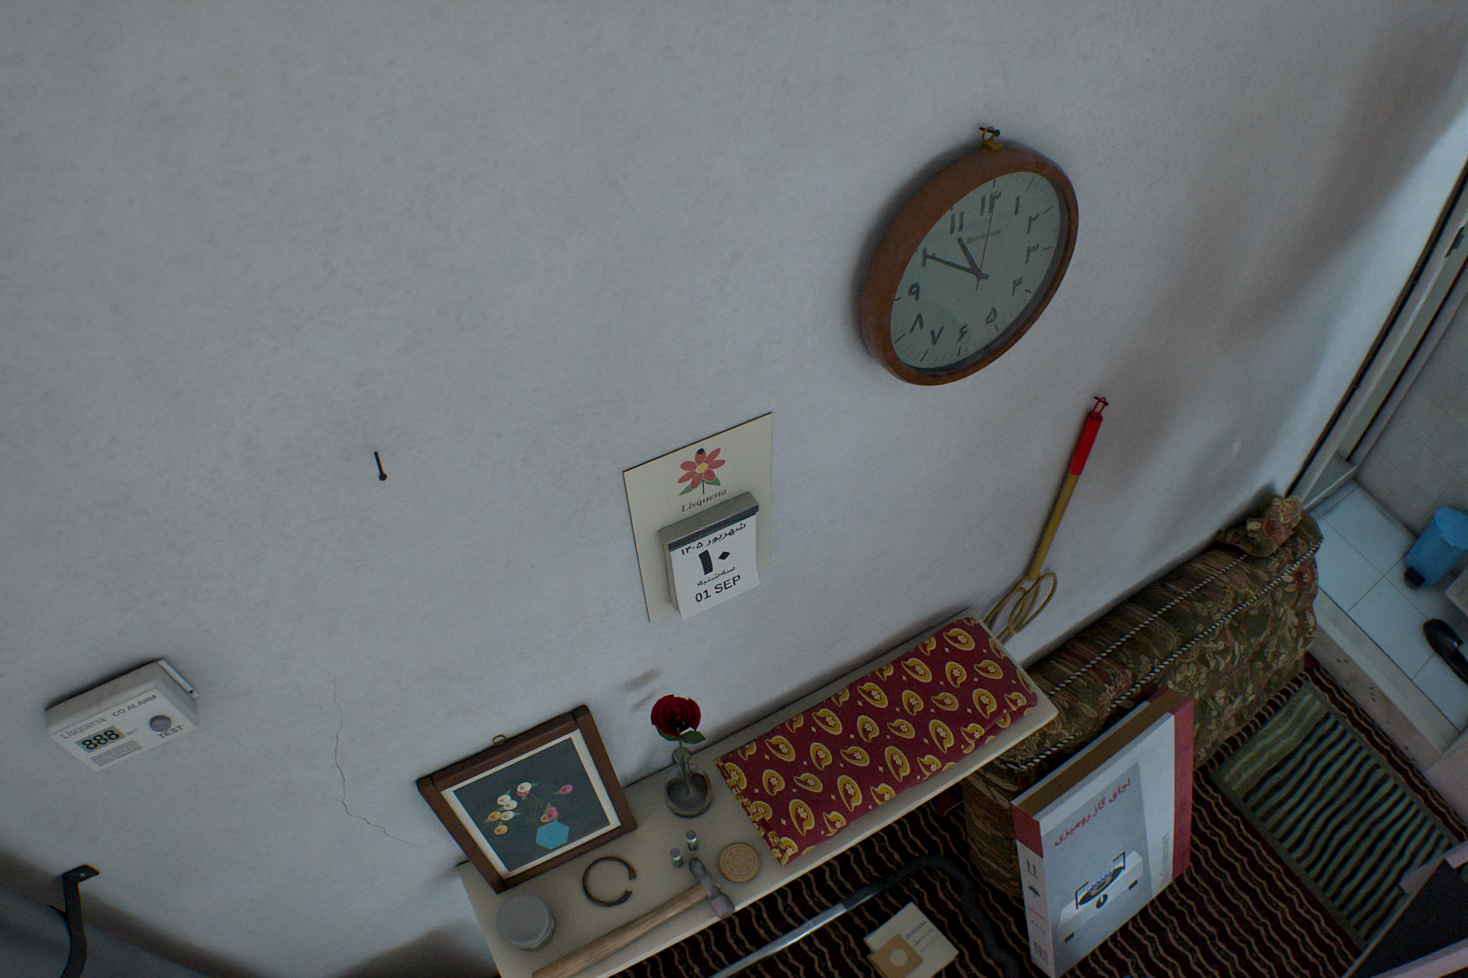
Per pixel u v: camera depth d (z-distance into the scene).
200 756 0.682
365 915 1.062
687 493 0.792
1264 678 2.003
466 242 0.508
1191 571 1.925
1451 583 2.320
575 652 0.880
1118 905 1.743
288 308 0.471
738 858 1.087
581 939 1.021
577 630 0.855
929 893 1.906
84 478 0.458
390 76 0.411
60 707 0.541
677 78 0.503
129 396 0.444
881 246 0.675
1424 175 1.269
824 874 1.947
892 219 0.687
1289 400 1.633
